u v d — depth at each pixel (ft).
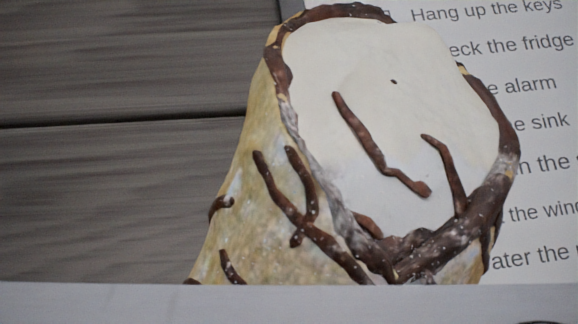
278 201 0.471
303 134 0.486
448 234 0.475
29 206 1.116
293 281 0.465
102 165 1.141
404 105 0.500
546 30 1.224
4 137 1.153
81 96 1.180
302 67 0.506
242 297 0.376
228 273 0.483
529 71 1.197
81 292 0.378
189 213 1.119
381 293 0.380
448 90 0.523
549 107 1.176
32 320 0.354
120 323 0.353
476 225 0.479
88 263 1.089
